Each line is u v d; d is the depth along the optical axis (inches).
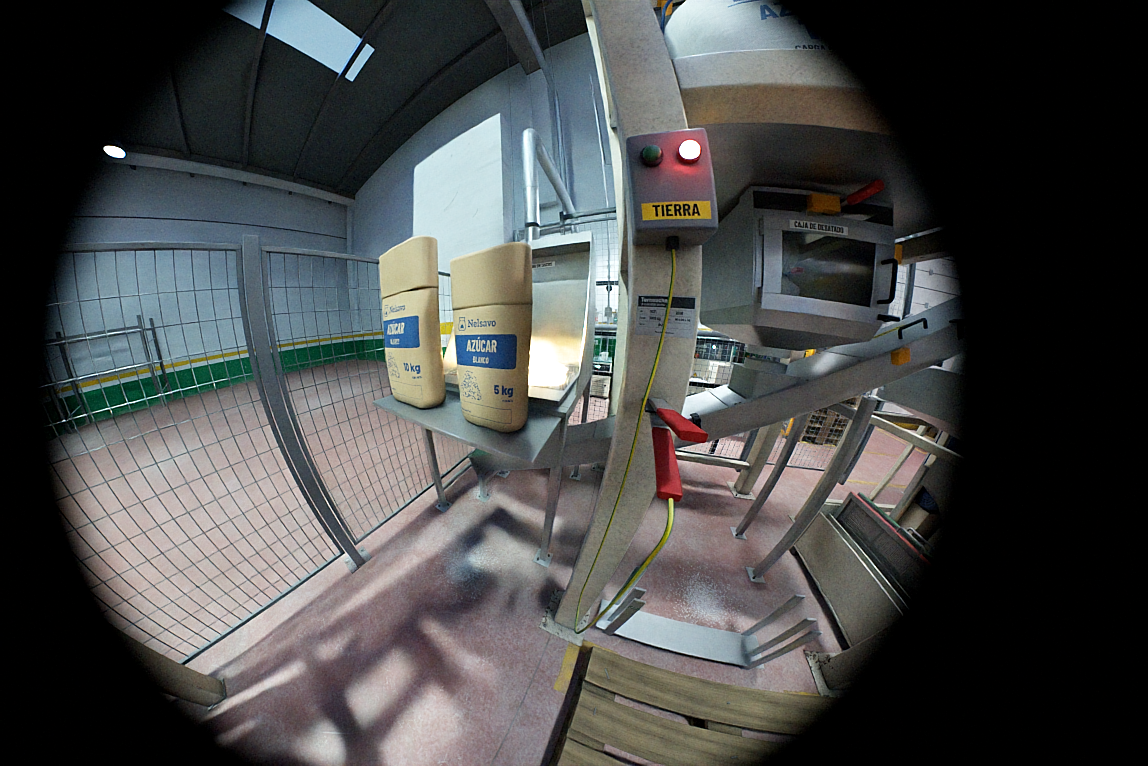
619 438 12.32
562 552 36.68
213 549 21.05
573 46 67.29
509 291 17.95
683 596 22.15
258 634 12.31
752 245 13.42
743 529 28.23
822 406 14.40
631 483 12.46
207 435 65.45
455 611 25.31
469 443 20.71
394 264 24.95
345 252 307.54
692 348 8.95
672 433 10.42
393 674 14.39
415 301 24.49
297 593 21.58
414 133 166.24
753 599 16.16
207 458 49.14
